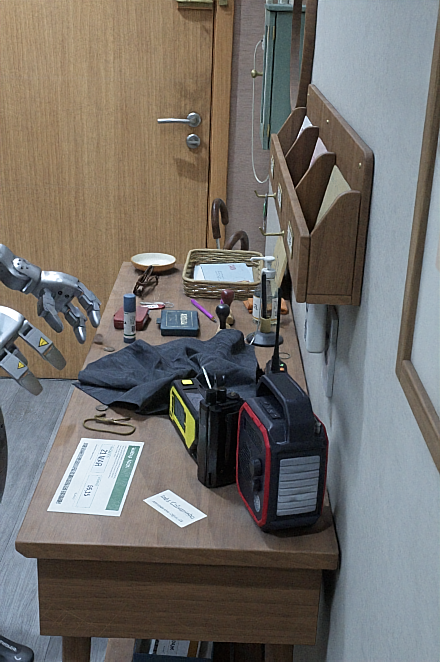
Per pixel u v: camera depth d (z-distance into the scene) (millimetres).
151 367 1648
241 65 3084
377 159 995
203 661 1696
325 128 1408
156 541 1153
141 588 1196
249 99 3124
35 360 3492
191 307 1996
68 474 1299
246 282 2034
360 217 1032
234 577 1188
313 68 1759
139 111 3146
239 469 1239
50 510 1210
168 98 3129
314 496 1149
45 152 3202
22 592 2299
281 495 1134
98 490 1261
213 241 3294
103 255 3336
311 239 1042
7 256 1728
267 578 1188
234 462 1268
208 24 3040
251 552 1144
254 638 1223
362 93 1123
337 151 1250
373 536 935
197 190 3244
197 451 1330
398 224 864
